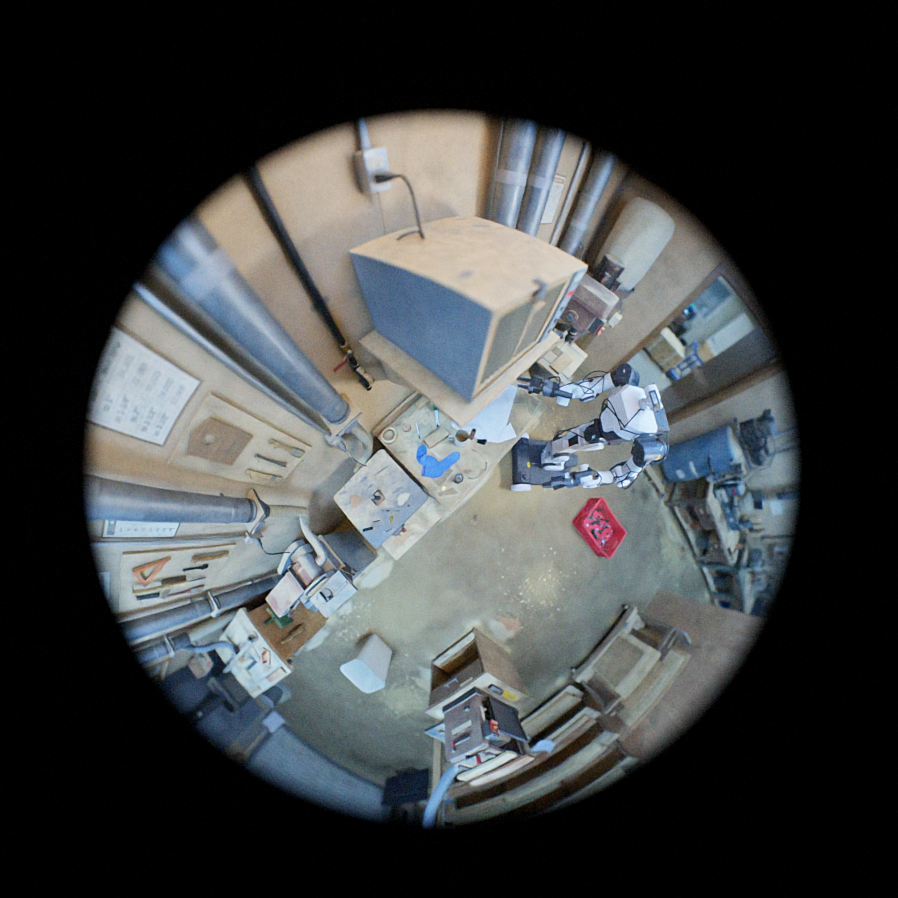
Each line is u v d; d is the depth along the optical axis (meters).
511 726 0.670
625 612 1.544
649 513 1.904
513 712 0.832
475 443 1.184
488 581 1.809
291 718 1.254
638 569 1.763
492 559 1.854
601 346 1.853
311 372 0.439
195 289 0.103
